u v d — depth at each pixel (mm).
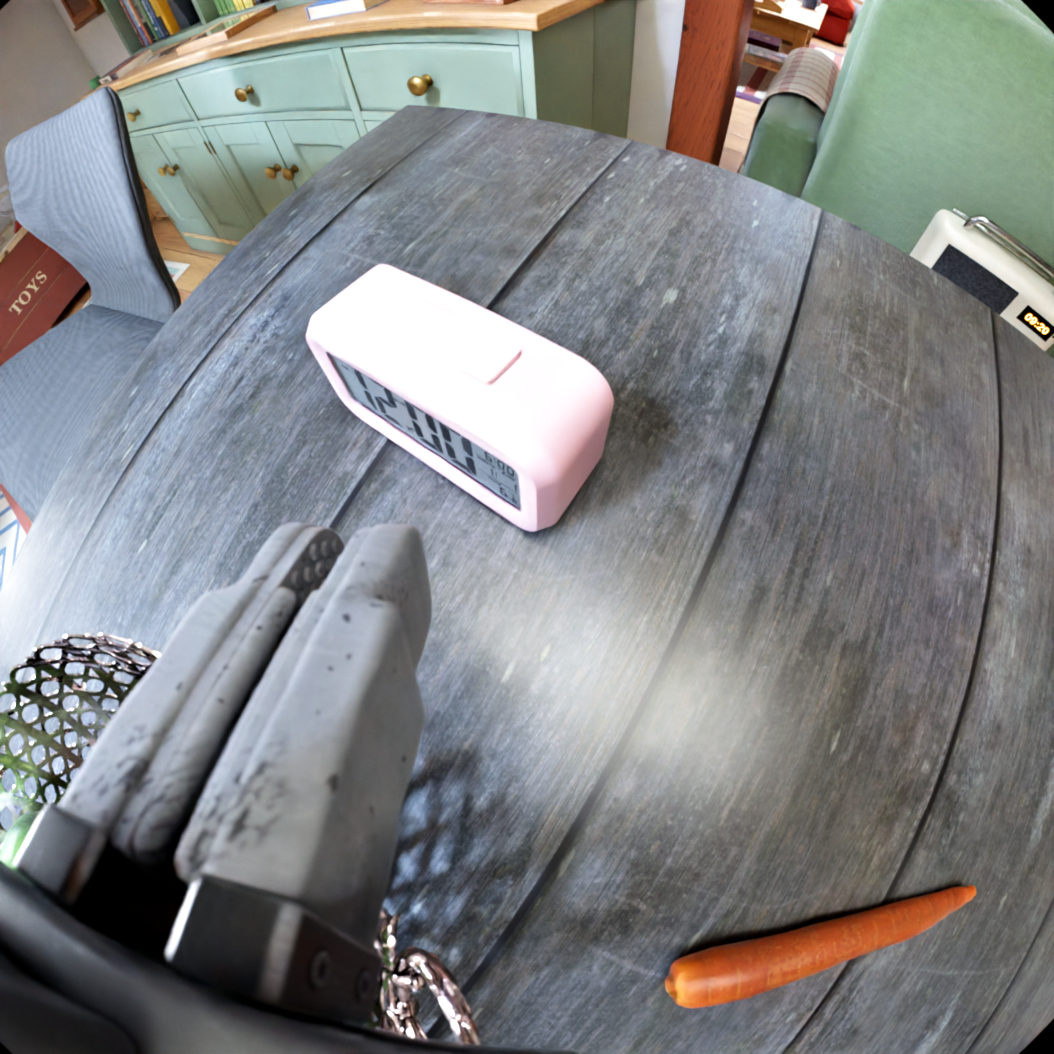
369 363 174
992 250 394
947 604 193
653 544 218
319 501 237
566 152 324
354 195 325
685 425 236
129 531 243
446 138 345
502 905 171
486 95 572
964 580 196
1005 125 308
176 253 1521
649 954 158
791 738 184
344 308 182
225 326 288
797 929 146
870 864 158
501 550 222
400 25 470
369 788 56
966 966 122
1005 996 102
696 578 211
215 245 1408
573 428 163
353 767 51
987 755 164
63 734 177
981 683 177
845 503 216
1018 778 156
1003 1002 101
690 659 200
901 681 185
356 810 51
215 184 1067
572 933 164
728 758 184
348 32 499
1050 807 144
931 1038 107
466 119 356
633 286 268
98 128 411
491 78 539
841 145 568
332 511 235
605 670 201
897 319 252
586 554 218
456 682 204
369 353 174
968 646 185
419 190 318
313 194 333
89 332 801
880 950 140
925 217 571
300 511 236
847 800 171
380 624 67
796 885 161
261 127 788
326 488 239
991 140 348
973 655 183
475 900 172
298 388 262
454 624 213
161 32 727
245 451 252
